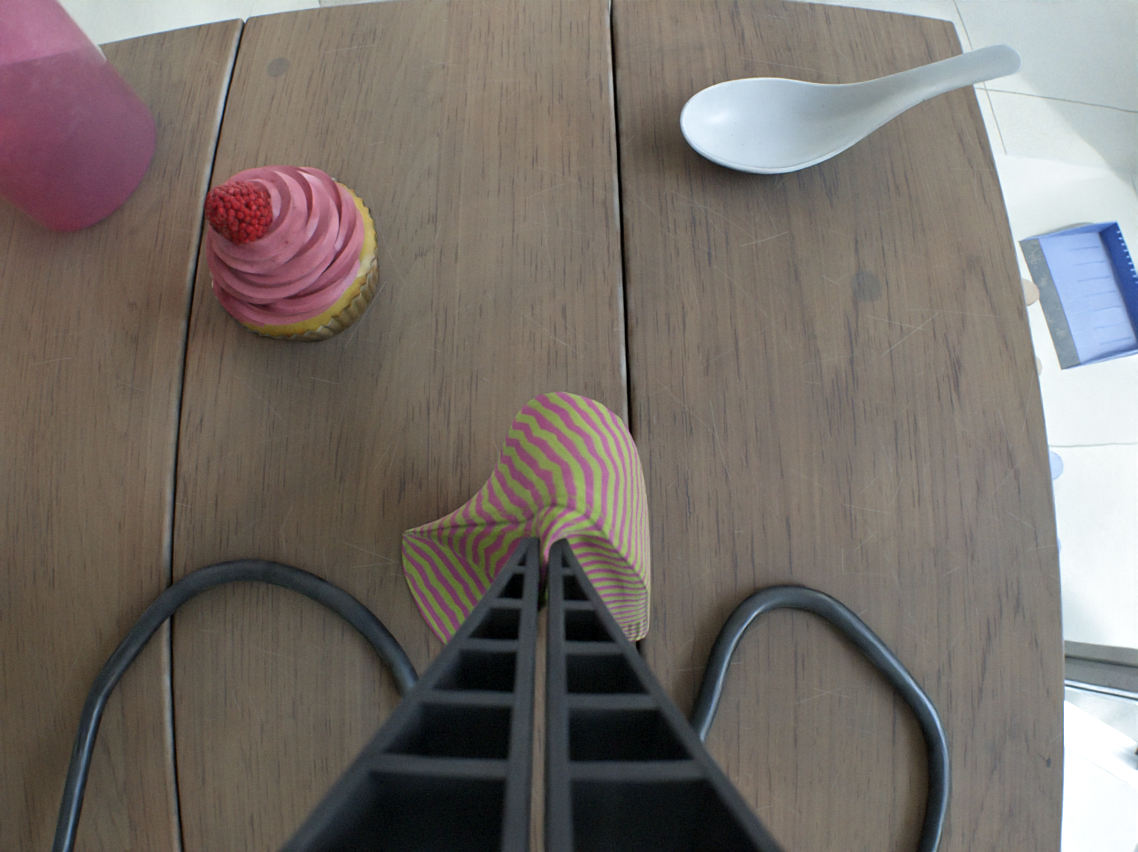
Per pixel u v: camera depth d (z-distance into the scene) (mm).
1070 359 1068
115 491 256
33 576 248
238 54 296
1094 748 812
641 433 266
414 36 298
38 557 250
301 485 259
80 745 223
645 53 298
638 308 275
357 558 255
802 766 244
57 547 251
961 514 263
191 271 275
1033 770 244
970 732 247
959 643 254
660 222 282
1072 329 1079
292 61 295
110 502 255
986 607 257
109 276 273
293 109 289
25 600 246
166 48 296
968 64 247
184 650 246
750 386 270
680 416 267
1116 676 500
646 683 101
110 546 252
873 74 300
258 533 255
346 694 246
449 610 250
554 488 160
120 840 230
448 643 110
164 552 253
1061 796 242
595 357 271
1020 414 272
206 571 244
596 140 289
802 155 285
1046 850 238
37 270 273
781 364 272
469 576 253
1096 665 539
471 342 271
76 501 255
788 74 298
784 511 262
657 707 96
